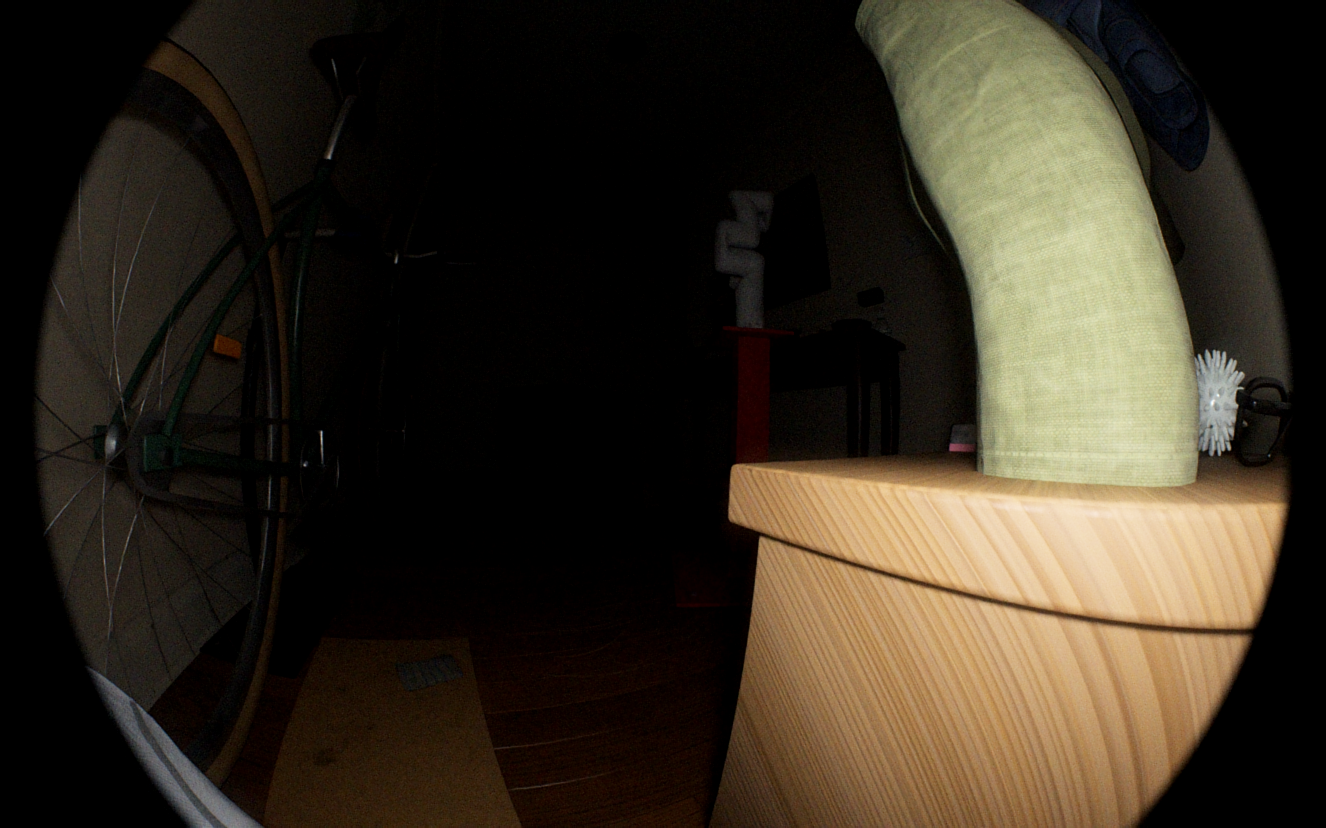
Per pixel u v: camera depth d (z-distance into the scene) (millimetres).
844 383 1201
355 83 260
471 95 1530
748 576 1017
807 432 1500
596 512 1895
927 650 77
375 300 1398
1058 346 68
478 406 3015
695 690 509
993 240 87
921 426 1023
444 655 503
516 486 2495
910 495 88
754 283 1061
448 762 258
